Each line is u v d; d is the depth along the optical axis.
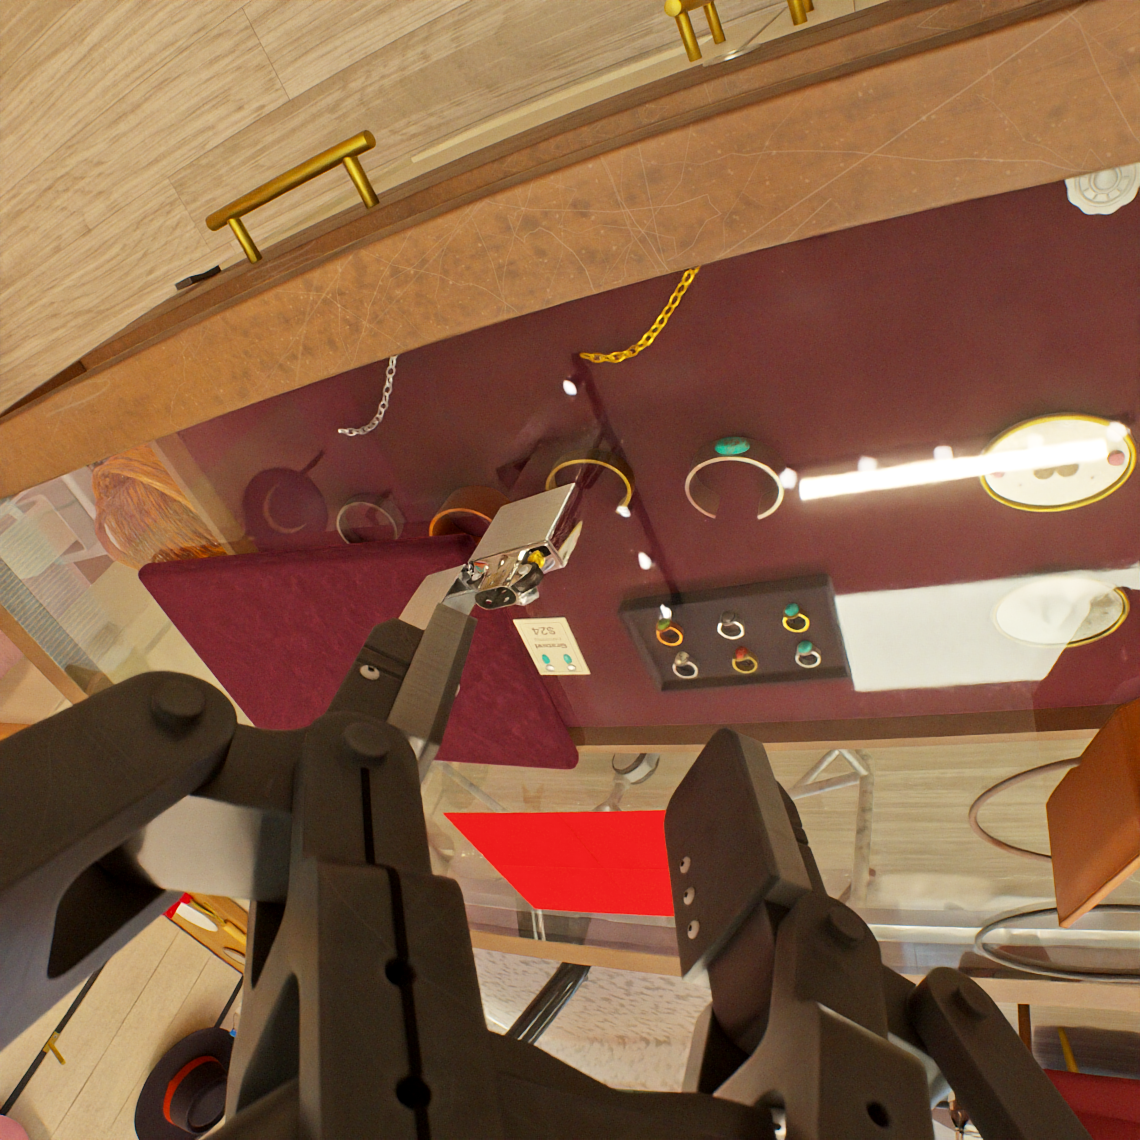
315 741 0.077
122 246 1.382
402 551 0.326
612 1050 1.389
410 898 0.059
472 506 0.583
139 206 1.310
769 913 0.093
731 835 0.108
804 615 0.576
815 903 0.090
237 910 1.860
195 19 1.051
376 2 0.973
